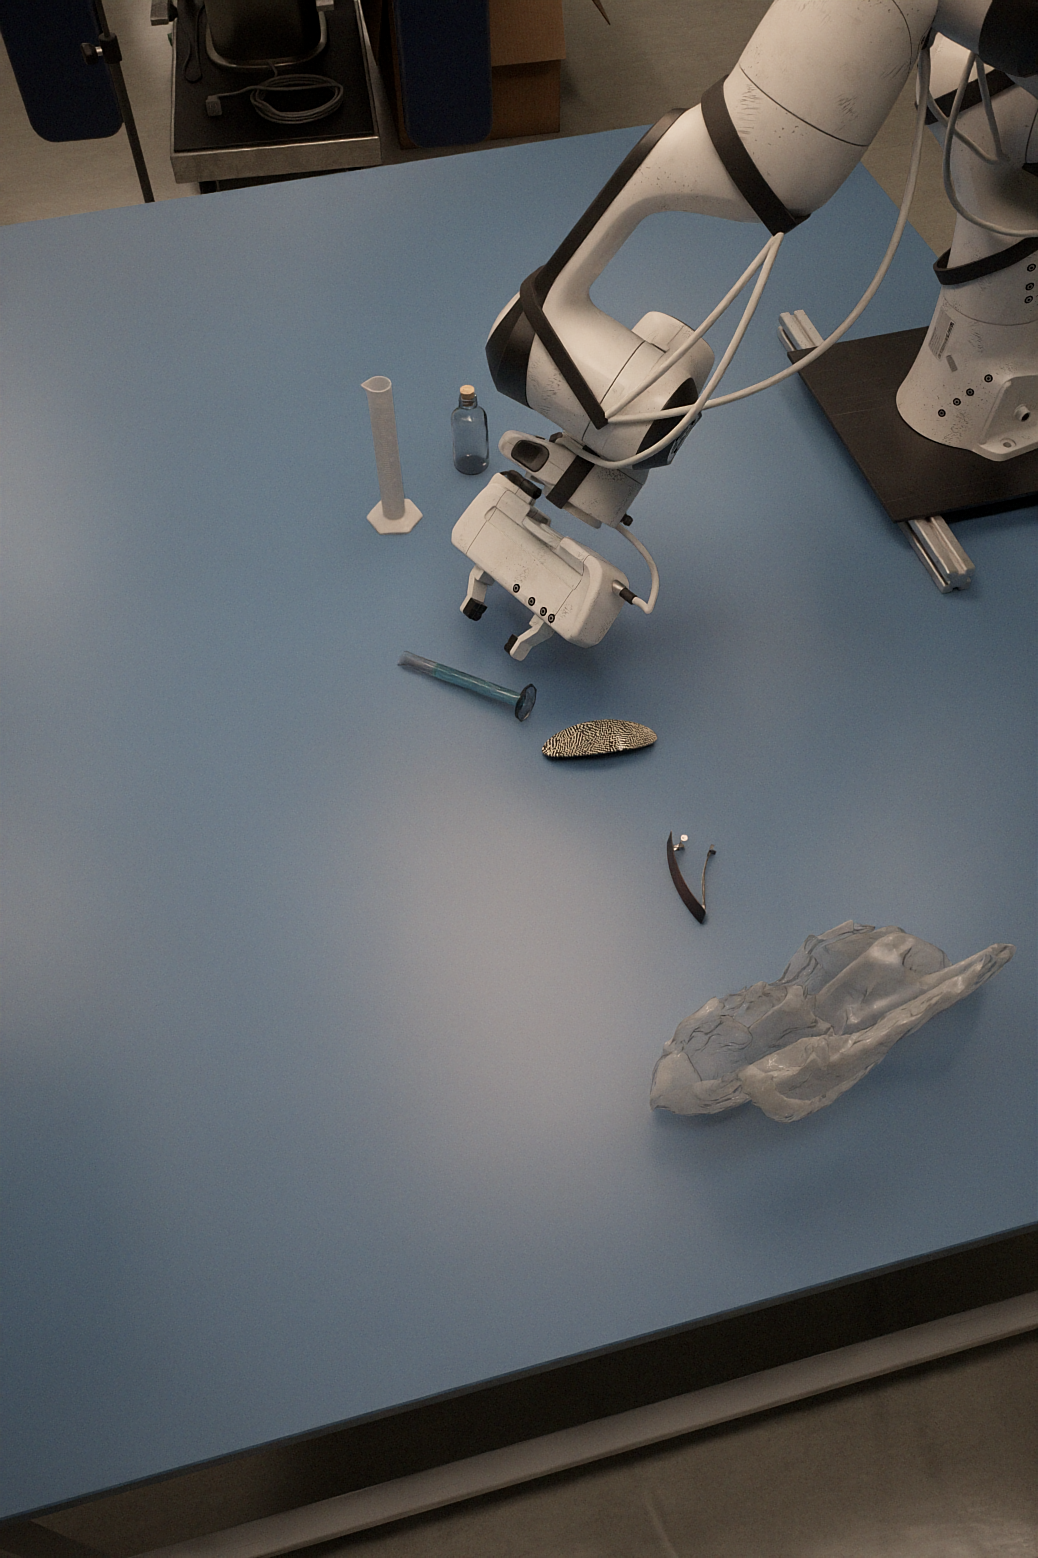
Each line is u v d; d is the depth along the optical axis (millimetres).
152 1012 1073
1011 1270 1628
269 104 3029
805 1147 995
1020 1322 1388
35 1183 990
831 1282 938
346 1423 895
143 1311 934
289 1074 1038
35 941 1114
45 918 1128
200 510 1429
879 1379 1557
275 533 1405
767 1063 1036
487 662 1290
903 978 1077
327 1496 1496
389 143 3257
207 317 1638
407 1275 945
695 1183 980
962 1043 1042
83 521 1422
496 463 1464
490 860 1153
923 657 1283
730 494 1427
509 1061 1041
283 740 1238
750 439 1480
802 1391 1352
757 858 1149
